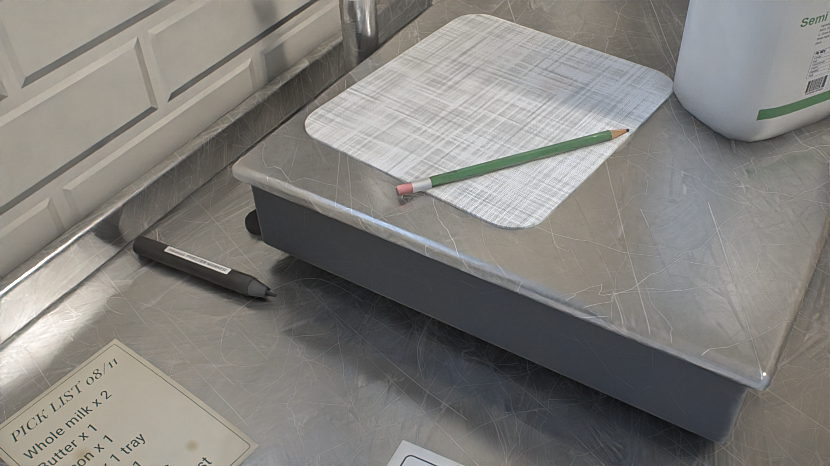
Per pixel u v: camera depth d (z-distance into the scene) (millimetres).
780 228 515
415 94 640
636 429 522
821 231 513
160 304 617
